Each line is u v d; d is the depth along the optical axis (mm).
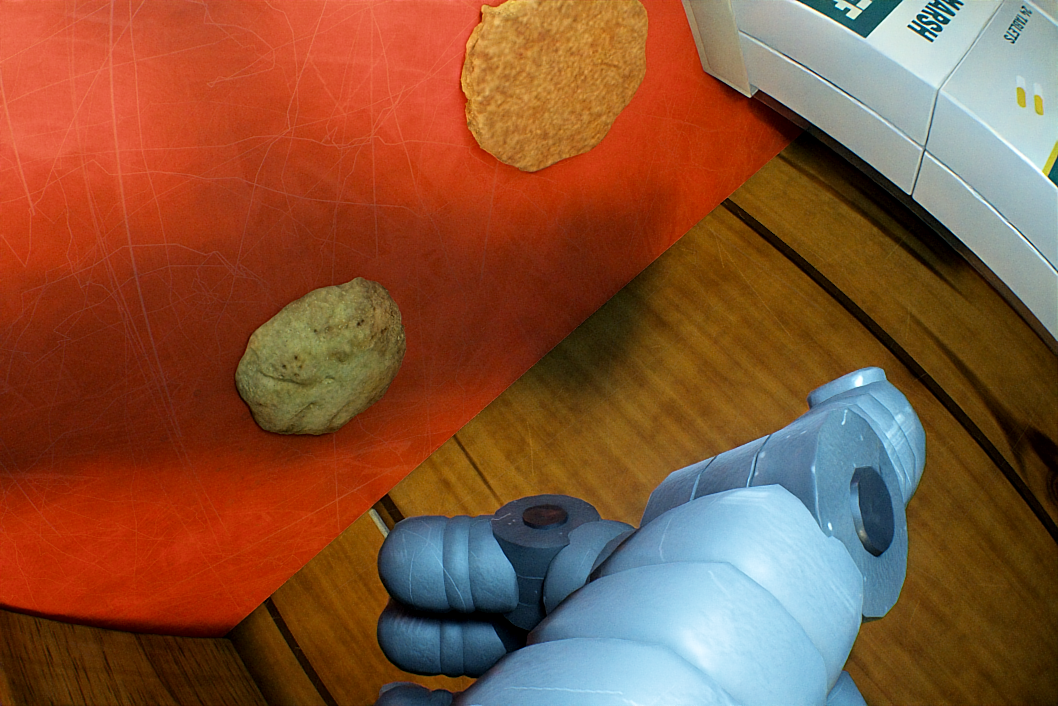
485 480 268
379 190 150
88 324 110
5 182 71
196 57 89
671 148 223
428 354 217
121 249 106
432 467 276
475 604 62
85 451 130
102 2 64
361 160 139
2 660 105
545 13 121
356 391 176
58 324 102
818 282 263
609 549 58
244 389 155
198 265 125
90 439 129
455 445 277
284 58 104
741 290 271
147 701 170
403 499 273
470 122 136
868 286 256
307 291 157
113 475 144
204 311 136
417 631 69
